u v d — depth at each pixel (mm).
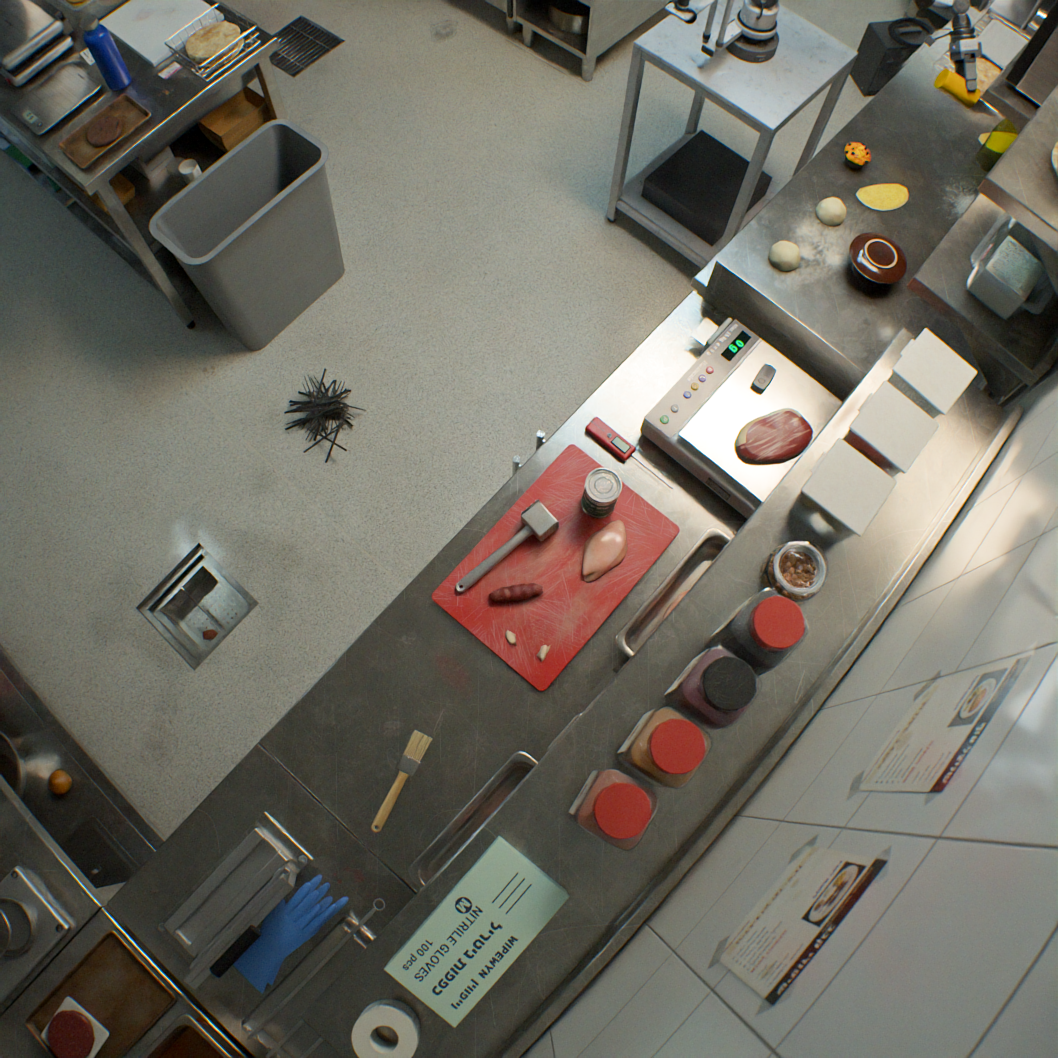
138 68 2215
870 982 507
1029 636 701
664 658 1264
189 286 2786
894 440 1246
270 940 1549
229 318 2685
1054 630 659
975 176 2095
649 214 2919
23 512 2764
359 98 3277
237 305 2614
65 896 1575
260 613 2667
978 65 2171
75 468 2810
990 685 705
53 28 2143
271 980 1534
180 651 2657
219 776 2516
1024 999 361
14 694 2385
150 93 2181
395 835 1623
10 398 2893
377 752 1670
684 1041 686
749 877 908
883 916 565
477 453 2816
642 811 1020
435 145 3196
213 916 1546
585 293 2992
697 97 2854
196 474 2801
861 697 1066
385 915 1577
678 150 2885
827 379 1849
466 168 3160
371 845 1617
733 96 2181
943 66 2222
